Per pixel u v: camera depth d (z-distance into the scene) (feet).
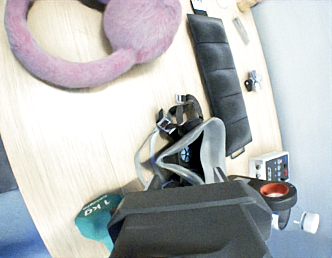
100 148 0.731
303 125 1.451
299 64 1.335
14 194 2.229
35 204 0.584
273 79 1.573
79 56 0.698
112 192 0.748
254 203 0.327
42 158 0.610
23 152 0.576
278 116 1.636
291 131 1.563
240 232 0.258
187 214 0.325
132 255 0.248
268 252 0.214
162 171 0.889
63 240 0.625
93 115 0.722
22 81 0.581
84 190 0.686
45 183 0.610
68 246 0.632
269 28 1.445
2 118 0.541
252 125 1.349
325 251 1.445
